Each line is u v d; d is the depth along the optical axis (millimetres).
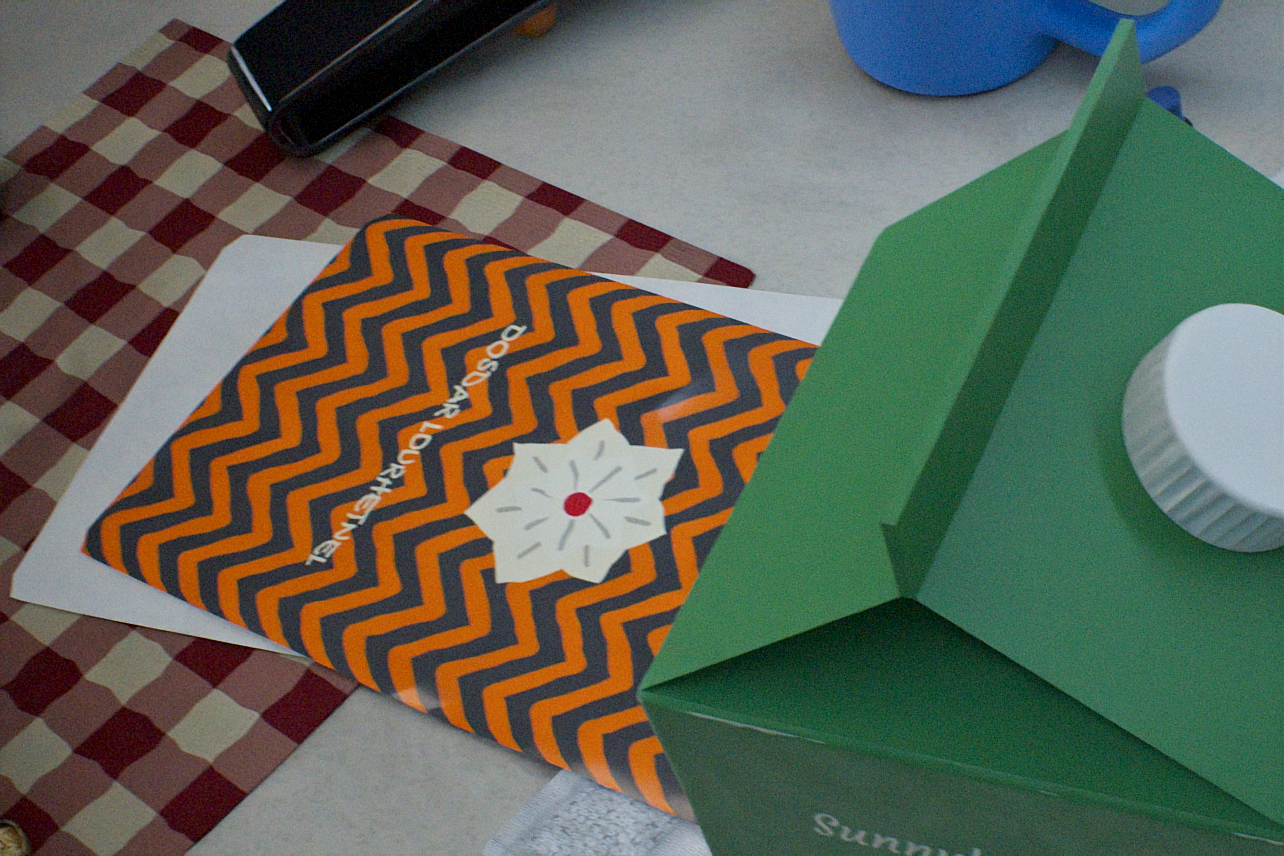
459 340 685
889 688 328
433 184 736
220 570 643
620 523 628
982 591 304
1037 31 699
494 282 697
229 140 774
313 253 724
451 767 590
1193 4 647
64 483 682
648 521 626
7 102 818
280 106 733
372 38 731
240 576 640
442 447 658
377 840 580
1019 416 318
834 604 313
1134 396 323
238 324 710
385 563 634
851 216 691
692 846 556
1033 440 317
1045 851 332
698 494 628
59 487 682
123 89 806
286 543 645
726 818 363
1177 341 318
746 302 674
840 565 320
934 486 299
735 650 327
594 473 642
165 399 694
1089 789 317
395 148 752
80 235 758
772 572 336
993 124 705
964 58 698
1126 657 308
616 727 580
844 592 313
